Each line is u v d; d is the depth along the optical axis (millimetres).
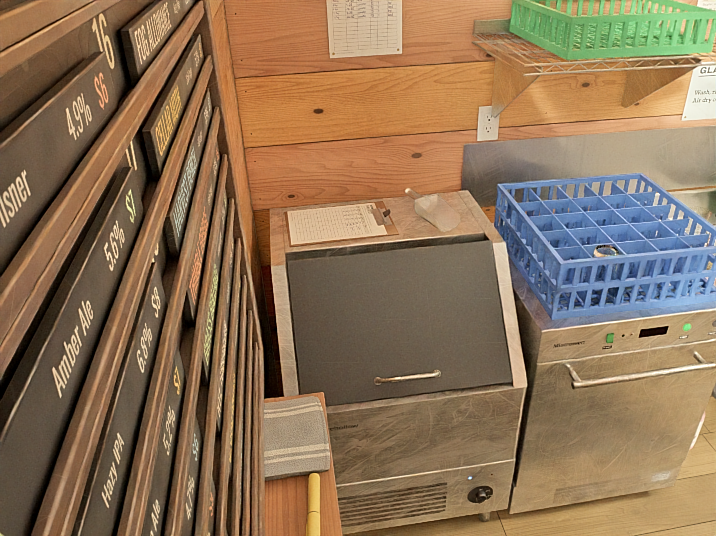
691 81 1964
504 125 1957
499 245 1667
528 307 1621
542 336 1540
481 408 1634
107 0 363
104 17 428
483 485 1816
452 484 1790
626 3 1800
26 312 216
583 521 1982
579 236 1685
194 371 529
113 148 348
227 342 834
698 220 1664
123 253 378
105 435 313
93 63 354
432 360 1588
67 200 268
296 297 1583
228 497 712
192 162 690
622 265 1564
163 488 411
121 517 309
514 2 1716
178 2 698
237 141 1670
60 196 270
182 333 596
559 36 1481
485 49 1689
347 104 1845
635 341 1601
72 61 353
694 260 1552
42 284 232
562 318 1574
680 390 1737
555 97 1931
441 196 1940
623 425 1781
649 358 1645
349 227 1766
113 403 333
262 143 1870
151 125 503
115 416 329
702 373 1713
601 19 1403
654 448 1866
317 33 1720
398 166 1979
